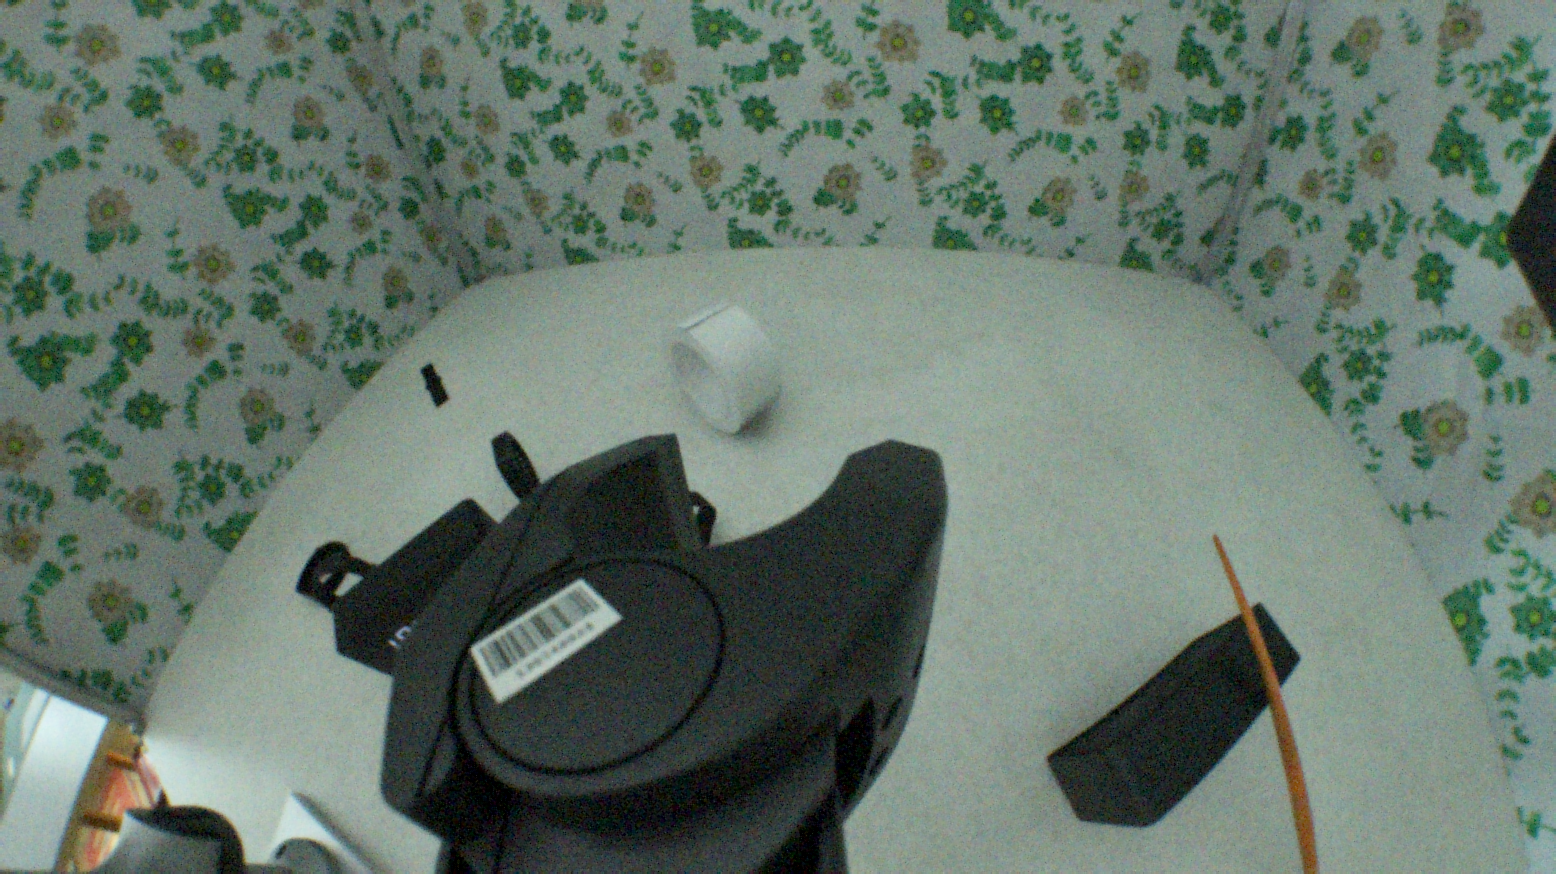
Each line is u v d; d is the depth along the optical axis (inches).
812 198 23.63
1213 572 9.19
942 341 17.87
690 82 19.11
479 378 19.72
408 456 16.05
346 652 7.32
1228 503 10.59
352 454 16.68
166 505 8.96
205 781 4.96
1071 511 11.51
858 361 17.33
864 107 19.23
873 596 2.23
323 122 14.58
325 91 13.89
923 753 7.76
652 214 25.52
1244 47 10.79
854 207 23.67
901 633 2.58
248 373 13.57
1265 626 5.62
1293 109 10.80
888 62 17.23
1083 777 5.74
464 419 17.43
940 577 10.72
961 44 15.82
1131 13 12.13
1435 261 5.63
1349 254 9.95
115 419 6.46
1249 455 11.71
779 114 20.12
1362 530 8.31
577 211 25.66
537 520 3.16
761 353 12.91
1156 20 11.88
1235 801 5.06
